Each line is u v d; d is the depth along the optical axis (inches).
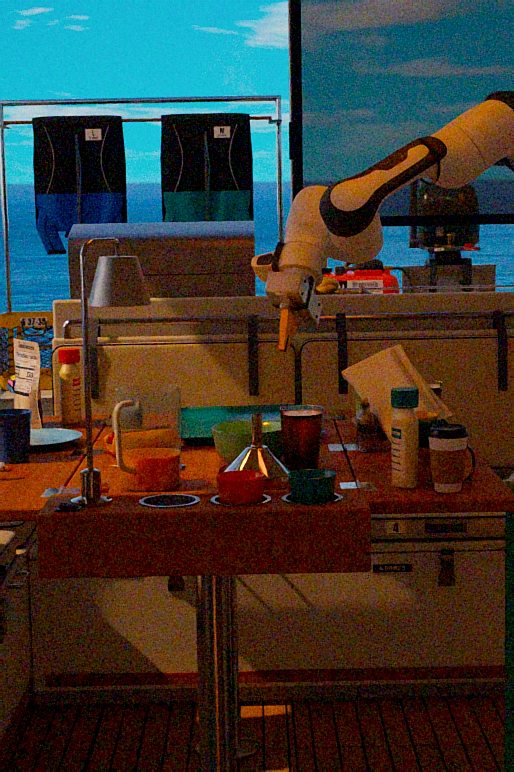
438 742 124.95
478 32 149.25
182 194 224.89
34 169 226.33
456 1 148.37
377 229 98.44
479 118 100.00
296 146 149.85
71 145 223.87
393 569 132.83
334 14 148.92
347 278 217.50
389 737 126.33
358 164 150.37
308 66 149.26
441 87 148.86
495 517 132.79
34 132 223.64
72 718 132.46
